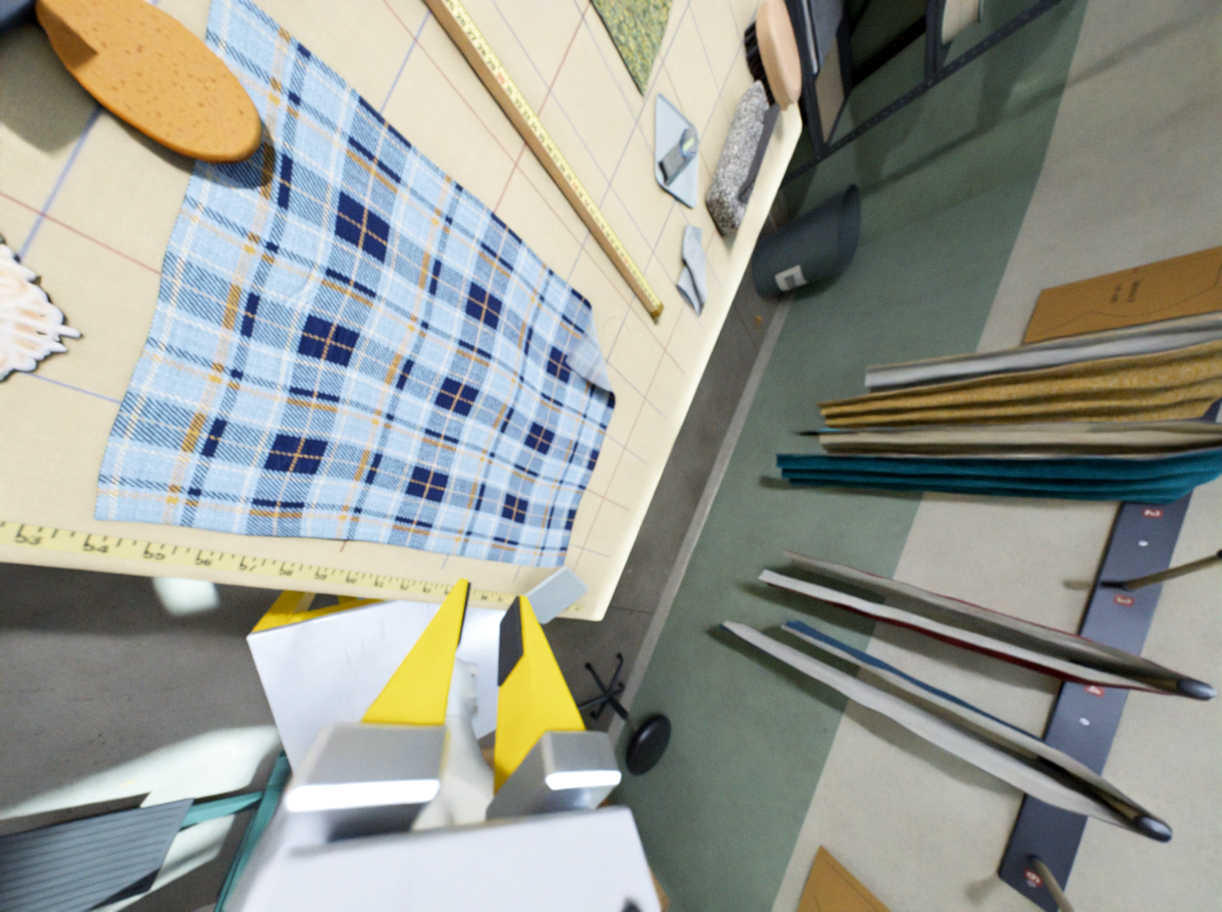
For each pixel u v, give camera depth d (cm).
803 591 118.2
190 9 18.7
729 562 189.1
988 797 97.2
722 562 192.6
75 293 18.4
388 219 26.2
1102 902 80.0
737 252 56.5
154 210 19.4
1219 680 78.5
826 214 160.2
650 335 47.8
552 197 34.2
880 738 118.4
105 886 70.9
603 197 37.9
